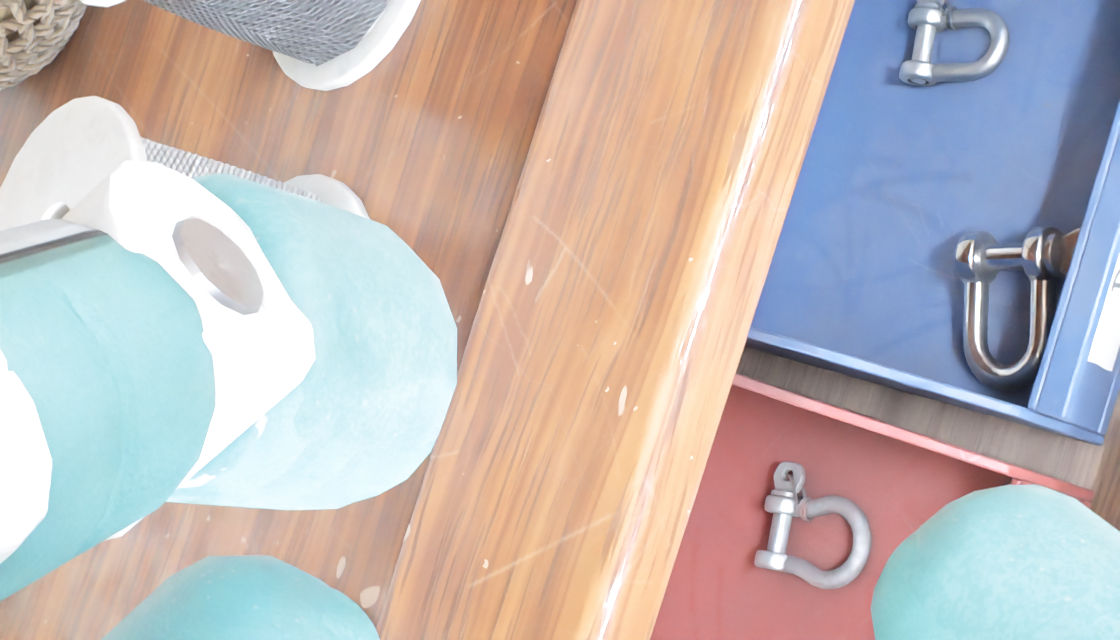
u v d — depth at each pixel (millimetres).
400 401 132
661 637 662
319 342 123
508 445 318
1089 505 564
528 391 317
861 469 619
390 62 381
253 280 119
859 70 655
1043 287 574
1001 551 147
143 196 116
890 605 152
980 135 615
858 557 606
